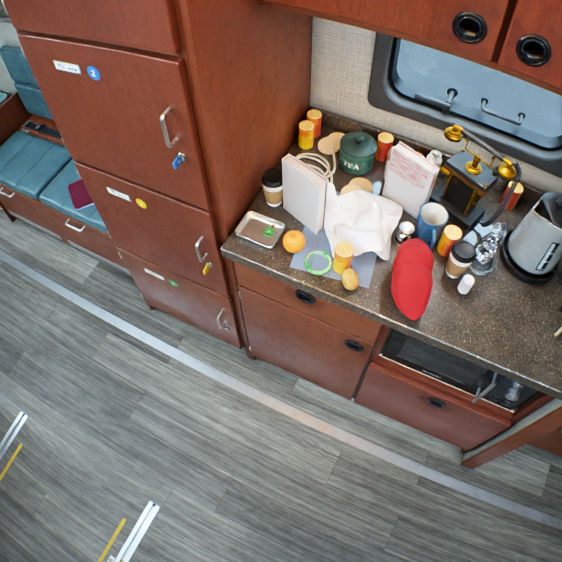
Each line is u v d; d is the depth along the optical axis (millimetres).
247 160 1207
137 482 1779
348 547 1632
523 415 1292
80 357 2075
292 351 1687
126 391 1988
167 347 2095
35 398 1967
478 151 1305
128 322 2166
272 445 1858
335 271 1213
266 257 1244
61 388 1994
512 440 1357
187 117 921
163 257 1562
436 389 1430
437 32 763
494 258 1225
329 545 1639
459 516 1667
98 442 1866
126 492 1756
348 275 1154
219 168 1078
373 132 1427
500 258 1225
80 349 2096
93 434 1884
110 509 1717
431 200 1310
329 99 1428
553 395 1041
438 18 740
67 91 1035
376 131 1418
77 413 1933
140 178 1210
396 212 1293
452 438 1657
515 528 1618
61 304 2225
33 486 1755
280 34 1074
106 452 1844
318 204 1168
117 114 1022
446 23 740
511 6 668
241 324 1772
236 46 915
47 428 1894
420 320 1135
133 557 1616
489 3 668
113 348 2097
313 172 1141
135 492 1757
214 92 916
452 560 1576
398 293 1077
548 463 1747
